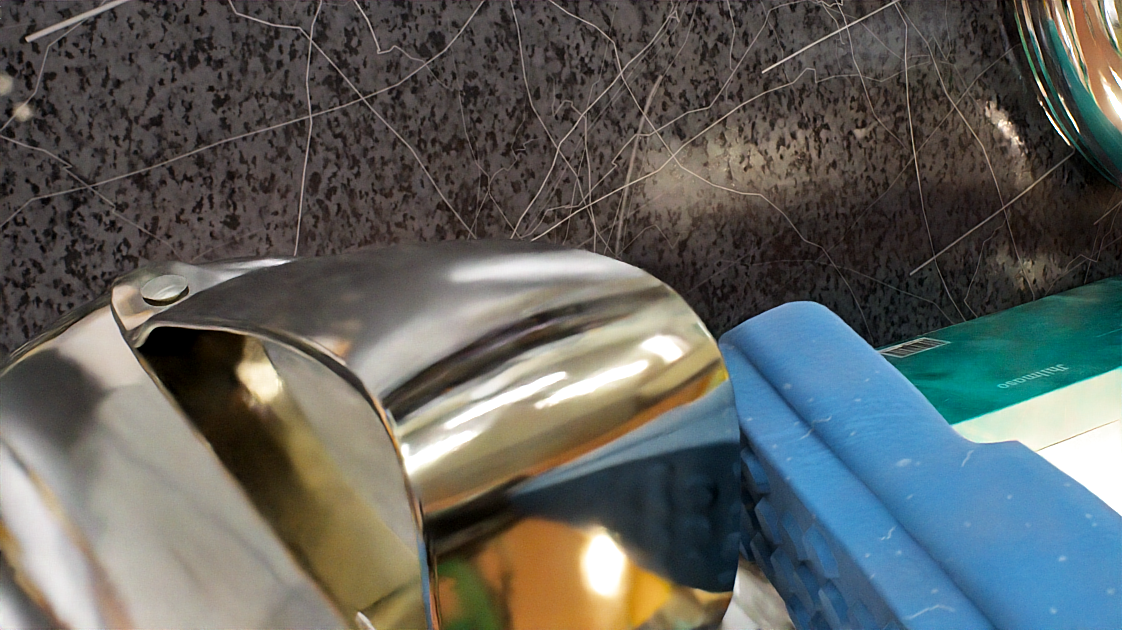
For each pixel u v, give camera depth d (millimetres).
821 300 352
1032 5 359
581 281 76
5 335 256
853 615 72
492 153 302
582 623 74
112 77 261
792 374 83
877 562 69
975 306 379
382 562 99
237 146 274
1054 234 391
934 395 316
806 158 344
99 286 264
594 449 70
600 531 72
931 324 371
